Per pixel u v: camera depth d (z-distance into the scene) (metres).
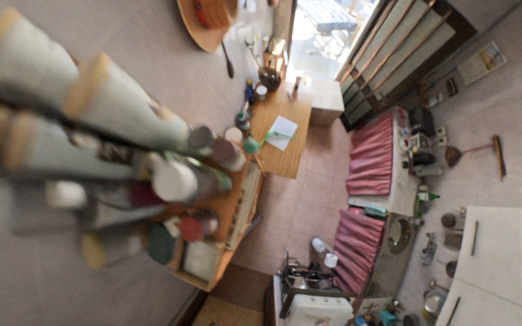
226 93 0.832
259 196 1.806
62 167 0.103
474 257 0.268
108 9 0.112
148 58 0.268
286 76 2.153
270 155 1.214
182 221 0.272
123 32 0.169
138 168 0.268
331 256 1.213
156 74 0.319
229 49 0.660
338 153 1.977
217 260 0.329
